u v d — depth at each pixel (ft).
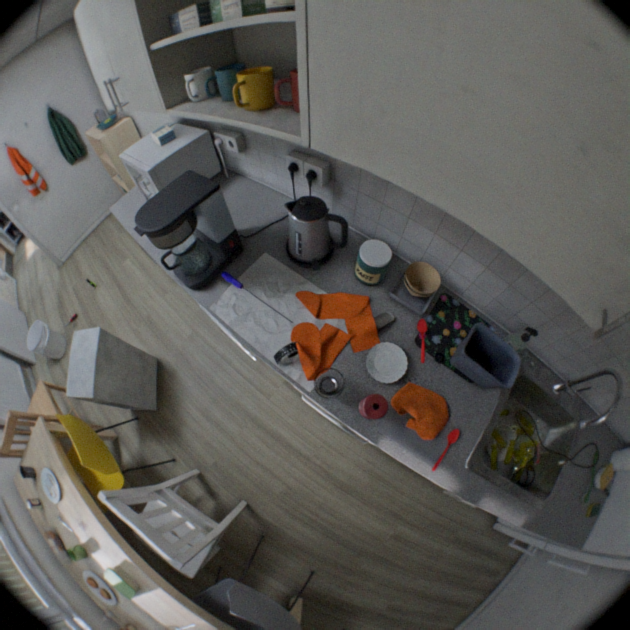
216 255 2.992
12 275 6.925
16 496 1.481
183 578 3.144
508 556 3.145
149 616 1.177
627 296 0.567
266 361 2.593
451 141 0.802
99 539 1.795
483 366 2.514
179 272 2.898
